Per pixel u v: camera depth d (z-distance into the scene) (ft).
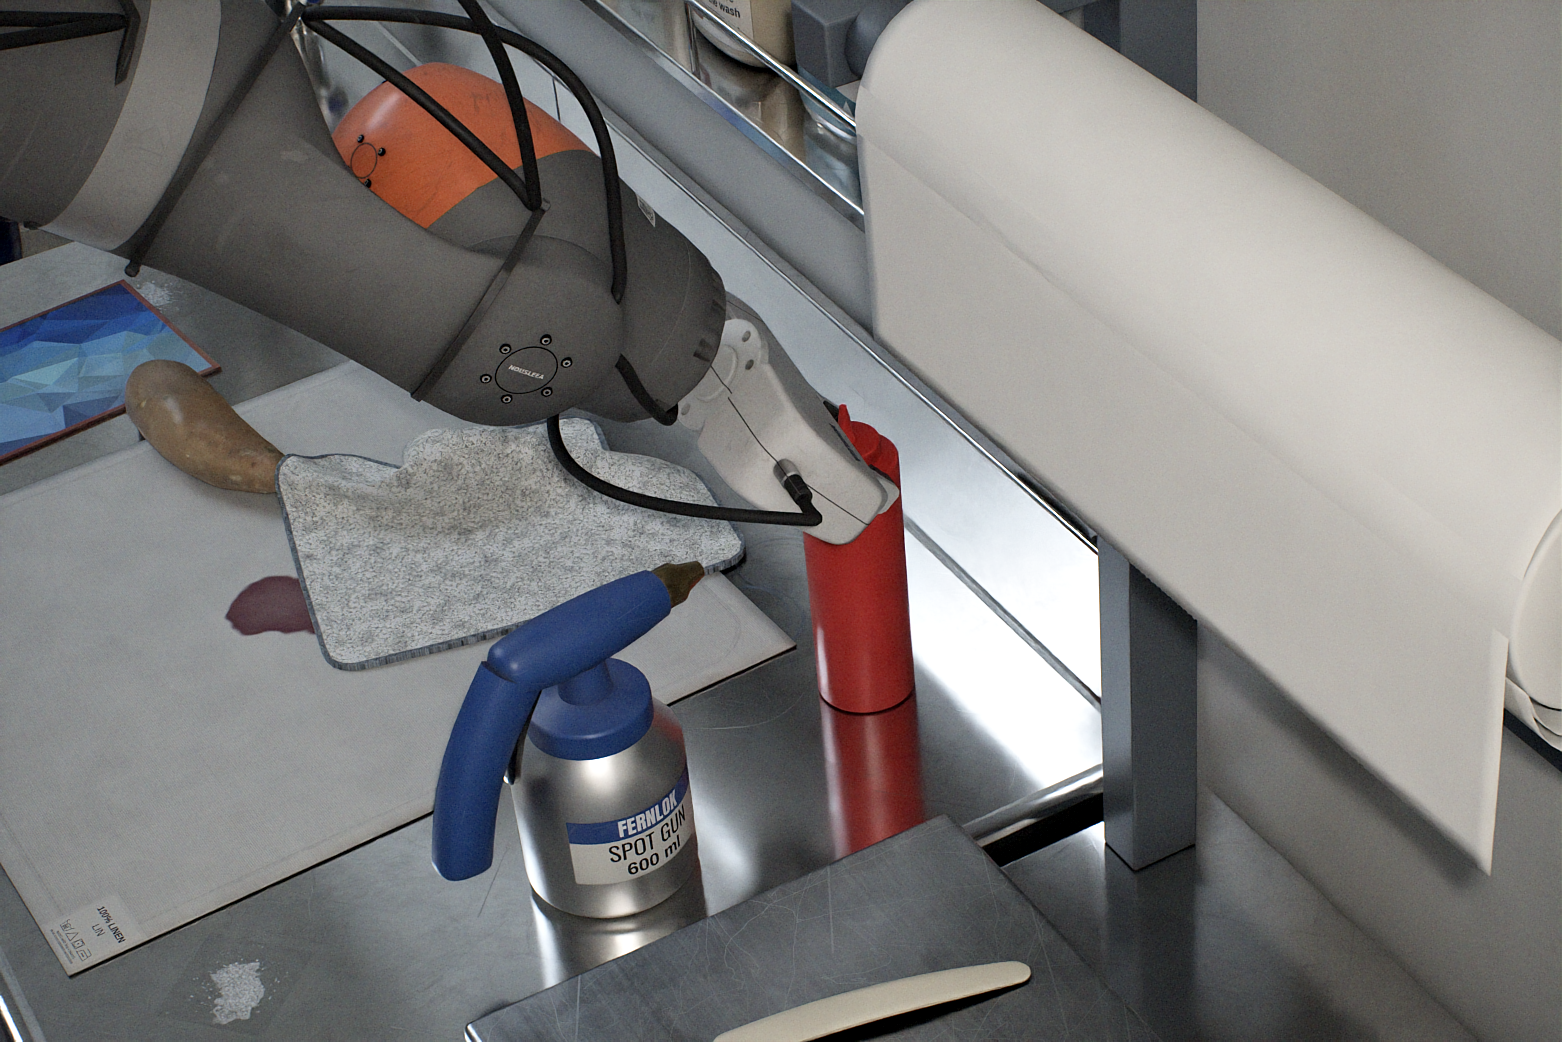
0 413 6.368
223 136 4.076
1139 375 3.167
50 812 5.263
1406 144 3.907
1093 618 5.176
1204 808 5.031
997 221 3.343
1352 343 2.878
